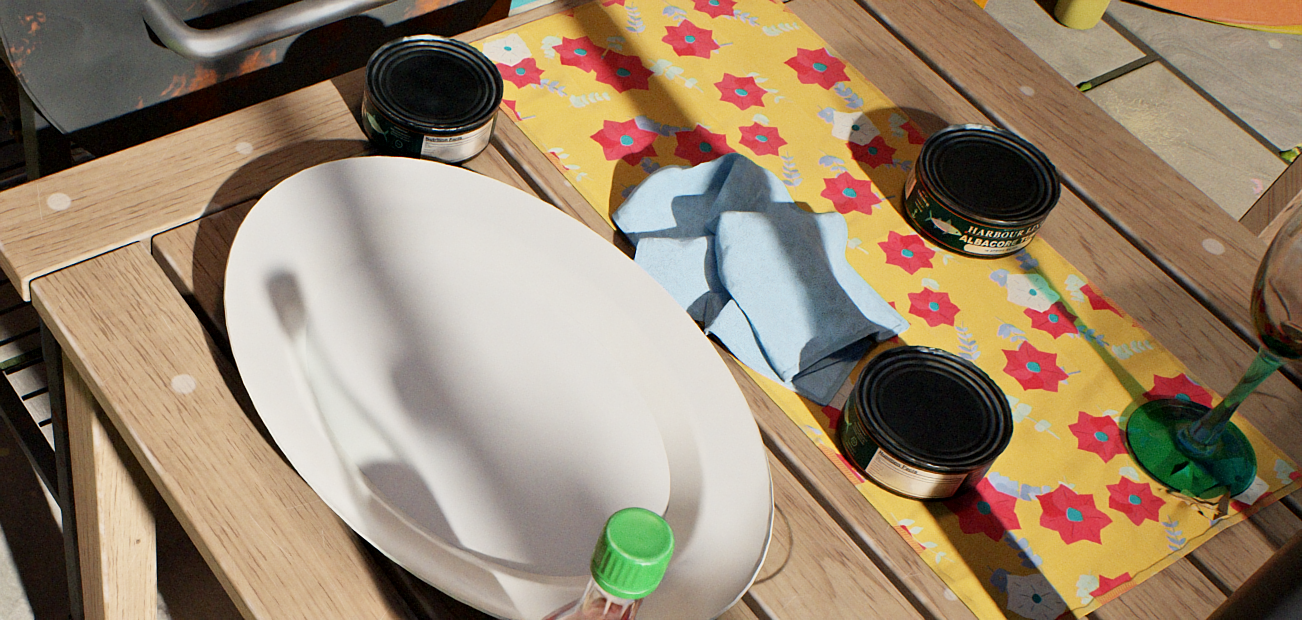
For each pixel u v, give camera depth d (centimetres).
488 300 91.3
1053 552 85.9
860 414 85.7
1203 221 101.5
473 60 98.6
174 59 102.3
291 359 85.9
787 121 102.8
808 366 90.7
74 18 95.5
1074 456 89.8
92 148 104.2
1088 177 102.8
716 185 96.8
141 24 98.6
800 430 89.0
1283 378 94.7
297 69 109.2
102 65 99.4
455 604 80.5
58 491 143.0
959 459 84.7
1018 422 90.8
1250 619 69.0
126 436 85.4
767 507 82.2
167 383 86.4
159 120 105.7
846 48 107.6
